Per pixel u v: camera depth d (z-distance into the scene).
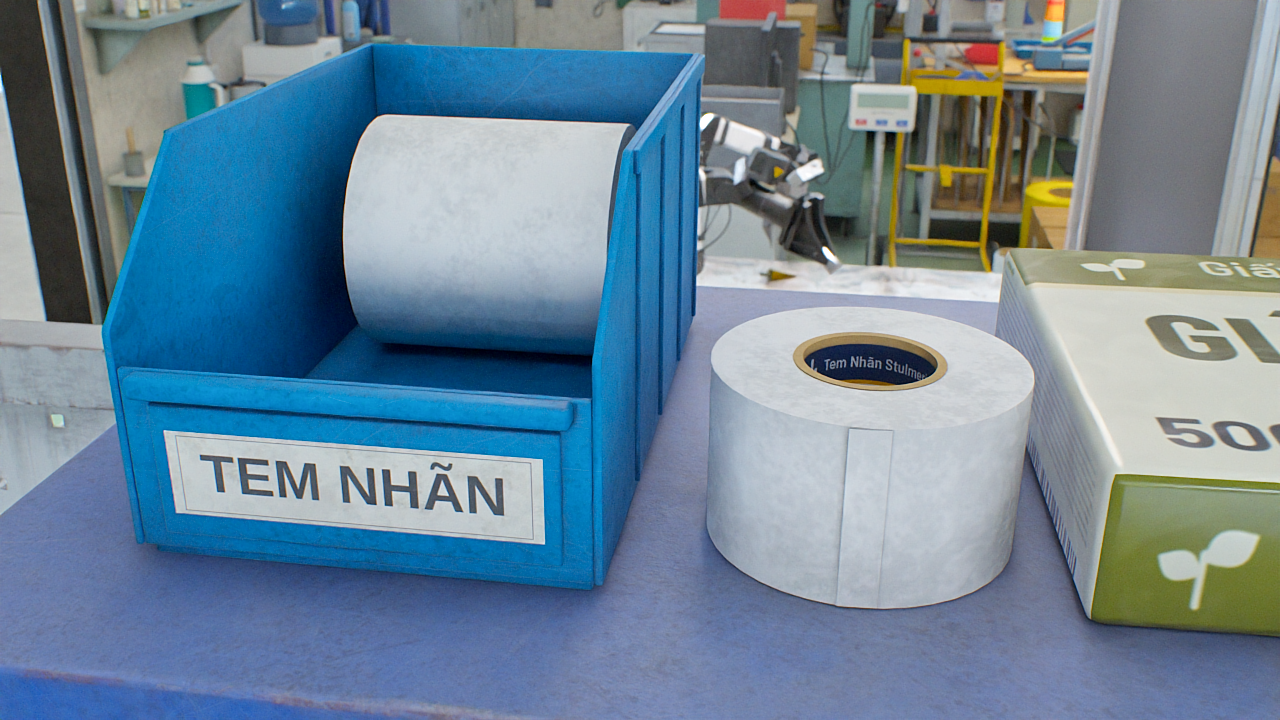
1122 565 0.362
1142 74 2.654
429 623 0.373
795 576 0.384
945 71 5.474
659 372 0.478
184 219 0.415
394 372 0.524
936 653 0.360
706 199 2.399
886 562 0.374
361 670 0.352
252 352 0.471
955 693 0.344
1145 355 0.428
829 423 0.361
